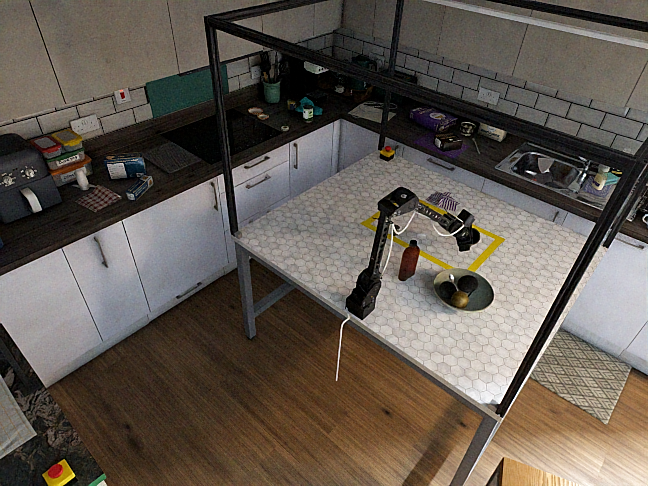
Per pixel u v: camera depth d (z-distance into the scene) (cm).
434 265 220.8
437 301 202.5
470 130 307.1
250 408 248.3
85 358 263.6
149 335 282.6
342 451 232.6
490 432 170.4
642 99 226.7
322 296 201.6
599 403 260.1
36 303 217.3
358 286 191.8
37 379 177.3
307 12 292.5
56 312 227.7
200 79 299.3
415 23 285.7
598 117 277.4
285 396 254.7
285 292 288.5
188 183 251.1
